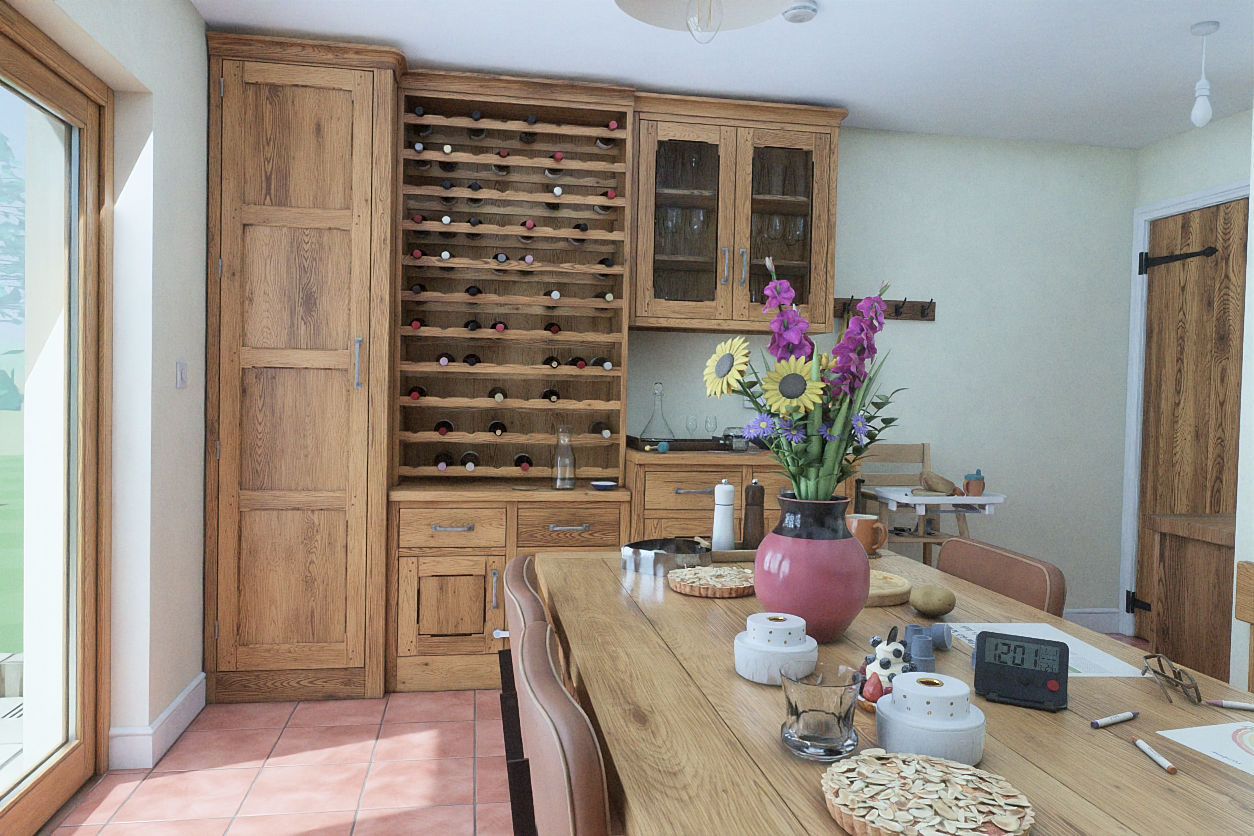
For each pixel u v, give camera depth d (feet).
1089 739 3.395
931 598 5.178
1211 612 6.536
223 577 10.422
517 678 4.789
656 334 13.205
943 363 13.991
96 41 7.275
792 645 3.969
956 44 10.342
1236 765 3.178
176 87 9.212
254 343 10.428
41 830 7.419
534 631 3.893
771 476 11.513
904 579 5.817
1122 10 9.345
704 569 5.953
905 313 13.795
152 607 8.779
